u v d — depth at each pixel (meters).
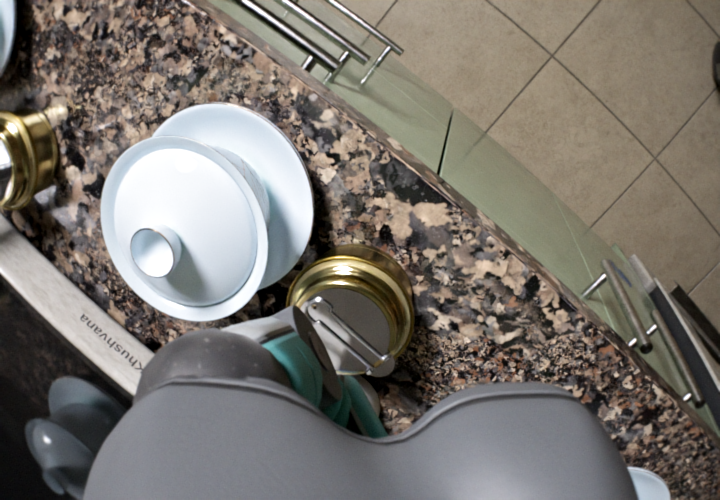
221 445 0.051
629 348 0.333
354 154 0.295
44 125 0.314
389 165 0.294
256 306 0.350
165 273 0.238
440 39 1.052
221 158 0.235
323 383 0.104
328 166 0.300
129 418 0.058
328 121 0.289
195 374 0.066
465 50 1.052
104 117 0.312
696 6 0.893
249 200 0.243
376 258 0.301
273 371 0.075
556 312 0.312
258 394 0.061
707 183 1.053
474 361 0.336
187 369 0.067
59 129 0.322
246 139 0.291
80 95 0.308
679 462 0.343
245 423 0.055
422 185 0.295
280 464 0.051
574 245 0.718
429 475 0.056
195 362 0.067
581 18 0.972
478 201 0.517
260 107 0.293
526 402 0.062
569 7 0.967
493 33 1.025
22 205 0.317
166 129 0.288
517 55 1.035
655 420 0.331
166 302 0.278
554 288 0.308
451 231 0.303
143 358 0.351
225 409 0.057
